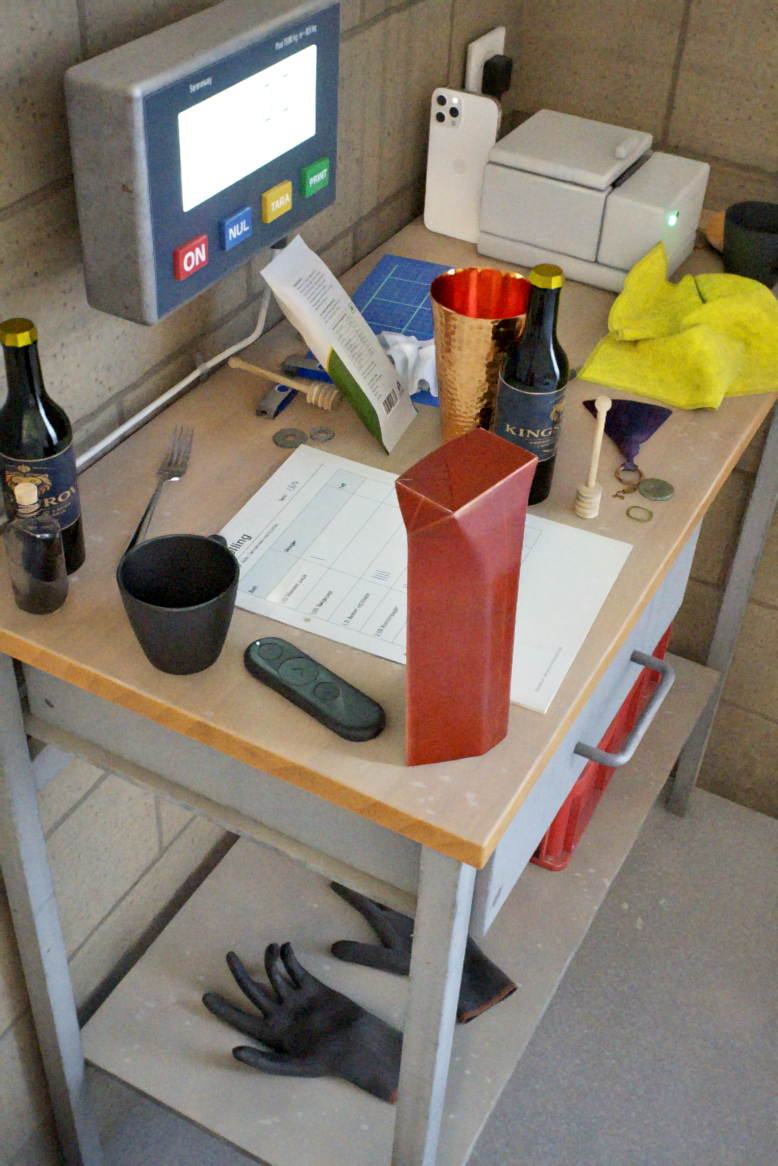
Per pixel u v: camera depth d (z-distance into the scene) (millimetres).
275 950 1432
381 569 1031
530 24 1603
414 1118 1072
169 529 1059
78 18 928
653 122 1596
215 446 1151
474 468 763
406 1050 1019
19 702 1068
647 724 1035
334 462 1137
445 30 1433
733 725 2053
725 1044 1807
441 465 766
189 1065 1403
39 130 931
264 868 1604
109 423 1129
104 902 1426
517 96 1661
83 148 873
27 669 1057
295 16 961
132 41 895
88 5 932
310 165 1046
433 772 875
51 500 957
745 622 1935
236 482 1112
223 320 1234
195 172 914
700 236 1521
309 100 1014
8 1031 1336
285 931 1537
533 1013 1470
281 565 1028
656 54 1551
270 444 1157
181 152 893
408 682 825
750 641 1950
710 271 1455
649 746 1790
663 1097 1743
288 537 1055
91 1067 1540
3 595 989
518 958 1524
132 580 923
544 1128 1702
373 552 1047
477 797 860
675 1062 1782
